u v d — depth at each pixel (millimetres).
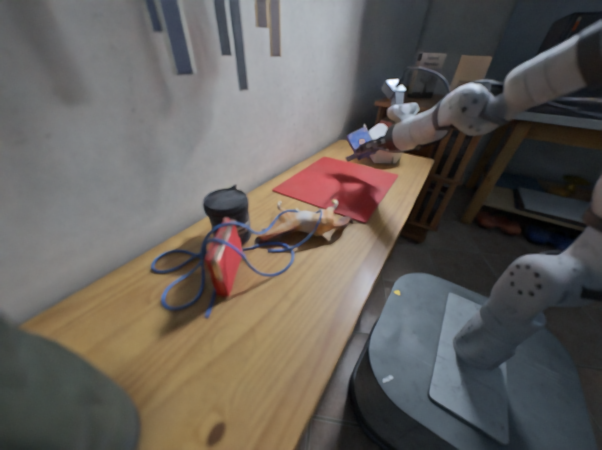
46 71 297
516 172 1846
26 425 137
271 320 380
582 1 1228
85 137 351
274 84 645
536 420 498
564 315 1045
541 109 1113
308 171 832
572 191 1591
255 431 270
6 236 319
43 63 292
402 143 581
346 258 498
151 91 402
